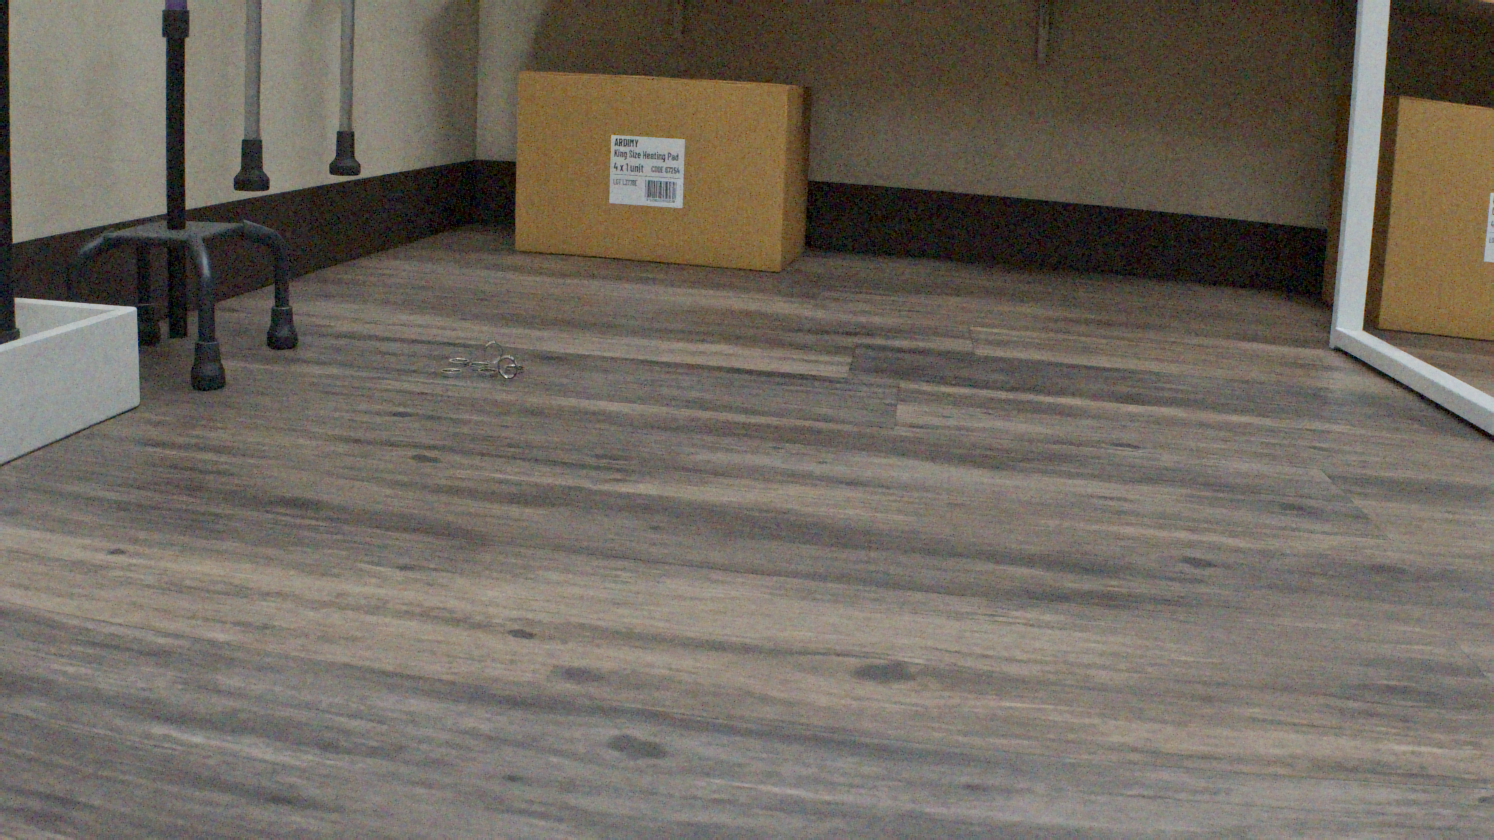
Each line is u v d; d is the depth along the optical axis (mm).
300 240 1711
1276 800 530
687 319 1560
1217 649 687
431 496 865
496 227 2367
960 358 1430
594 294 1699
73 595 658
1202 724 600
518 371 1229
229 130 1505
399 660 621
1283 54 2152
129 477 856
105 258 1266
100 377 974
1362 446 1151
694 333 1477
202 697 565
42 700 544
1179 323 1777
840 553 807
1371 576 808
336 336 1352
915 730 586
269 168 1614
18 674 565
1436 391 1337
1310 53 2144
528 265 1921
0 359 848
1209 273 2232
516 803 505
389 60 1968
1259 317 1891
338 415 1048
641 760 546
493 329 1434
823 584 755
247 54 1433
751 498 904
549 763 538
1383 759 566
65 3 1163
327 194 1784
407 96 2052
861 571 779
